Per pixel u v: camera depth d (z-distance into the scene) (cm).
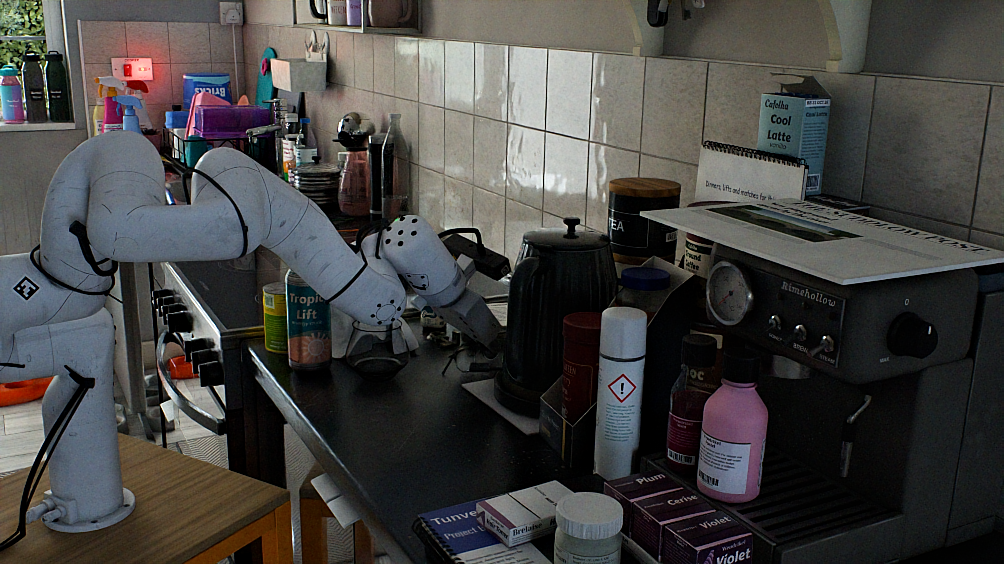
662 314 119.0
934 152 110.0
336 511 118.8
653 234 140.4
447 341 163.2
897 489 97.3
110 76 353.1
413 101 241.6
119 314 330.8
